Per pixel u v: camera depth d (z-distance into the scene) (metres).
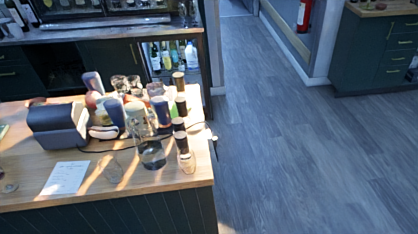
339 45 3.108
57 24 2.277
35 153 1.234
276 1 4.271
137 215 1.580
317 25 3.050
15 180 1.124
